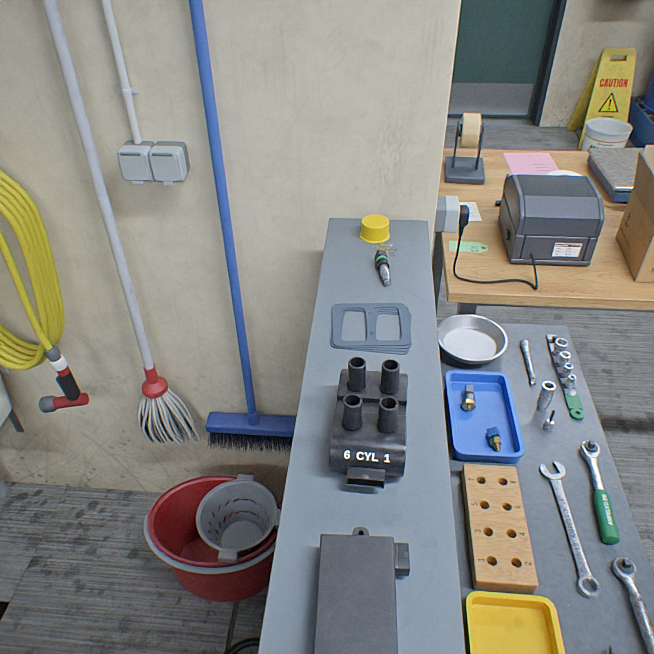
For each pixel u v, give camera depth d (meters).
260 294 1.418
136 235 1.341
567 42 3.991
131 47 1.075
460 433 1.106
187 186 1.248
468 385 1.166
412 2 0.987
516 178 1.441
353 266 1.067
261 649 0.572
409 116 1.110
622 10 3.840
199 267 1.383
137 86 1.120
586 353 2.501
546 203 1.364
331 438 0.699
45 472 1.999
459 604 0.601
